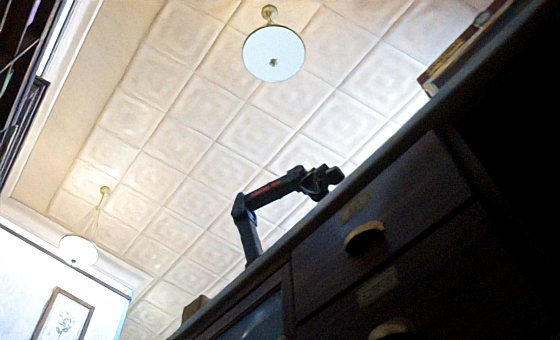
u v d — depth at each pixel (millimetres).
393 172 766
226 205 4778
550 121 679
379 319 619
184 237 5156
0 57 1932
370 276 692
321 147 4171
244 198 1502
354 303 681
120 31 4164
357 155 4108
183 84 4238
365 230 752
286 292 876
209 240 5084
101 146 4838
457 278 541
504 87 675
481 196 595
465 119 713
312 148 4204
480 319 486
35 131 4945
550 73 648
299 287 837
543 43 633
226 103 4219
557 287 448
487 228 539
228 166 4547
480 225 551
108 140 4787
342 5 3547
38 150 5125
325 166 1332
